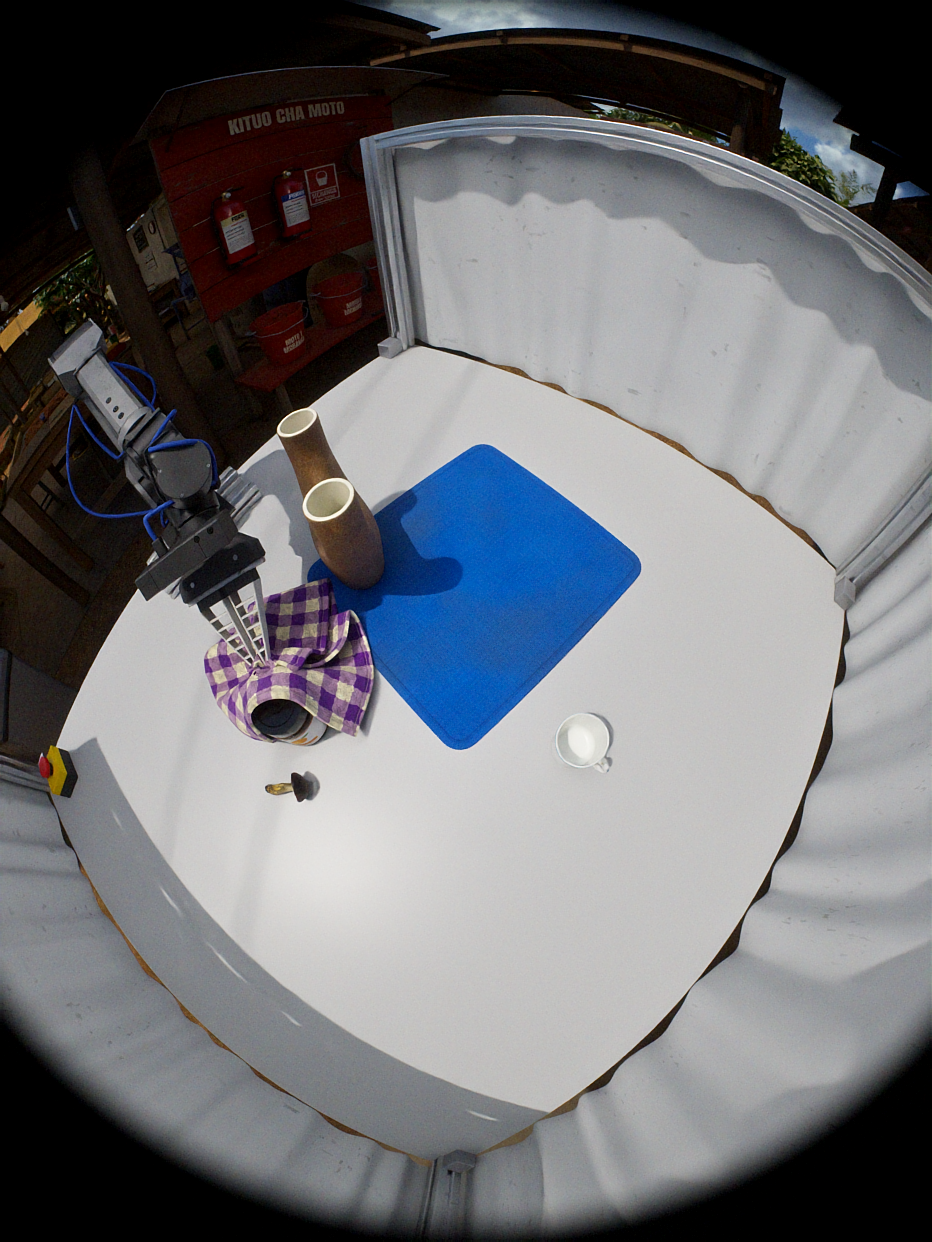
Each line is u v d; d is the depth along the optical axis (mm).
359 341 2131
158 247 2069
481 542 556
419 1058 266
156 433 266
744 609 512
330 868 393
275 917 358
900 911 100
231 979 299
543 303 553
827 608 508
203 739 453
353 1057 258
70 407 913
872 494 383
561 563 541
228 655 468
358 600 526
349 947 348
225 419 1888
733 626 502
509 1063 261
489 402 687
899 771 217
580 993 314
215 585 376
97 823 375
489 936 359
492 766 445
